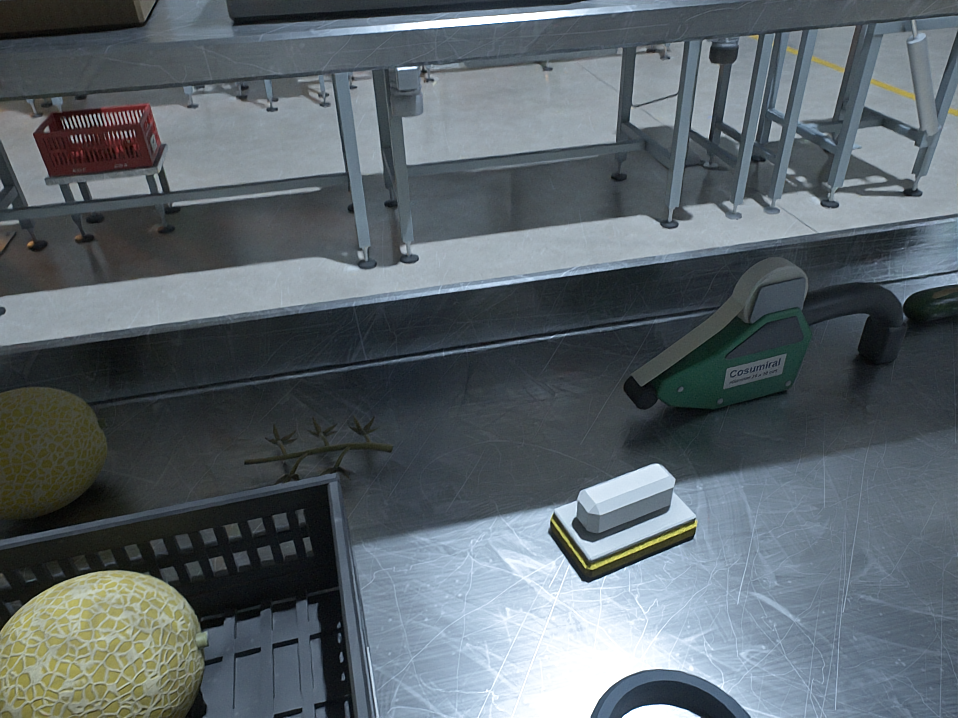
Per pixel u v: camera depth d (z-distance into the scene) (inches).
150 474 27.75
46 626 16.33
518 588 22.88
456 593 22.81
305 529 21.32
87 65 16.32
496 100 186.11
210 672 20.70
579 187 137.06
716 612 21.93
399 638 21.58
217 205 136.00
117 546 19.80
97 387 31.15
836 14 19.42
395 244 119.92
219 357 31.61
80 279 113.58
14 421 23.90
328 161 153.47
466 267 112.45
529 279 32.87
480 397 30.91
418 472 27.31
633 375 28.54
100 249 122.17
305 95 196.18
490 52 18.03
